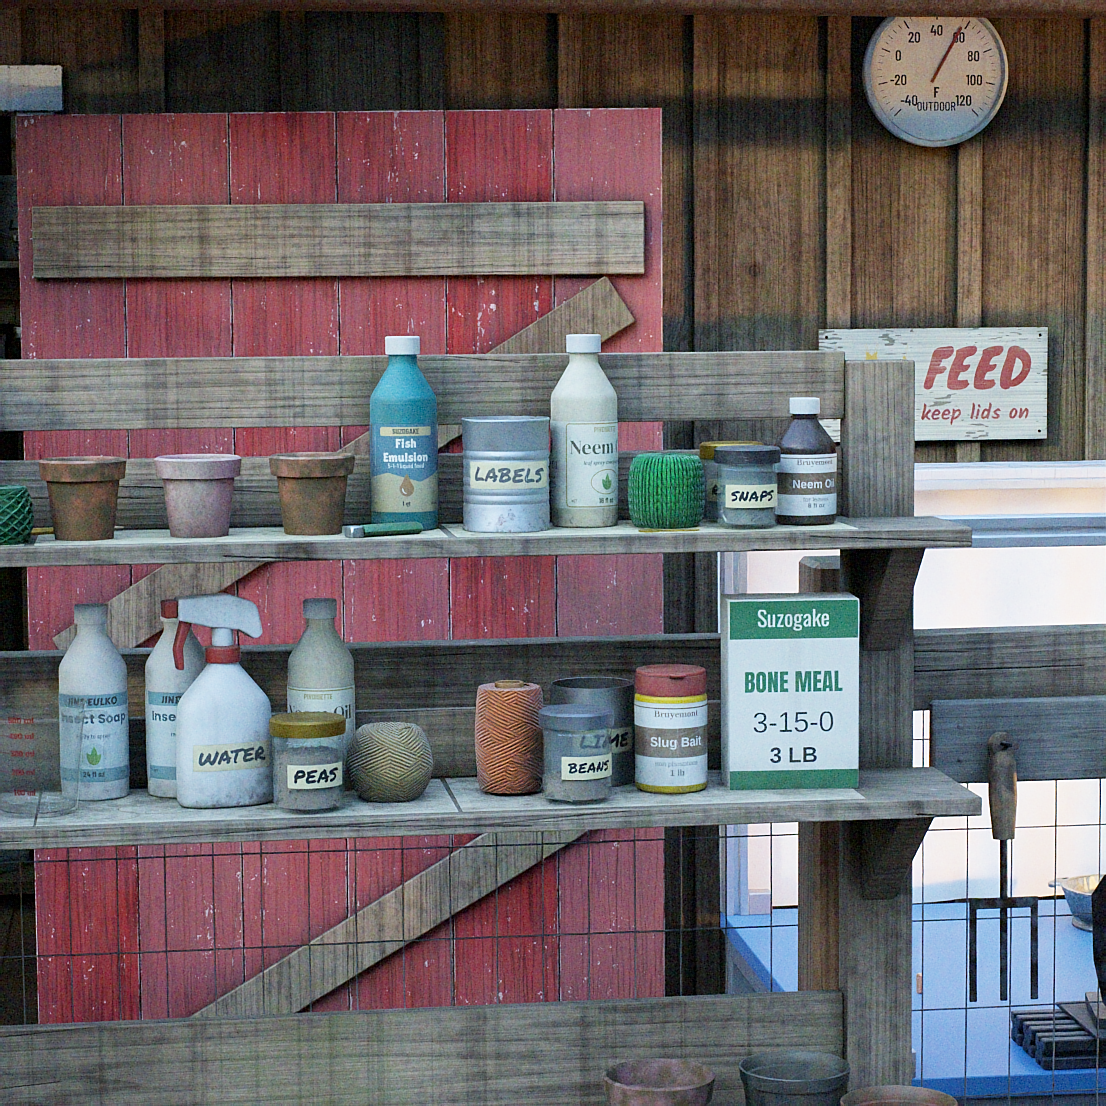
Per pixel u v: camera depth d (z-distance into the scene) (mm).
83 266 4801
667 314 5045
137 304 4822
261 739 2758
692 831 5141
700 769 2813
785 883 4731
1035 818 4767
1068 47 5103
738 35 5016
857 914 2962
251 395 2836
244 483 2853
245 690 2750
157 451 4844
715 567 5084
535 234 4746
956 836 4762
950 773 3072
